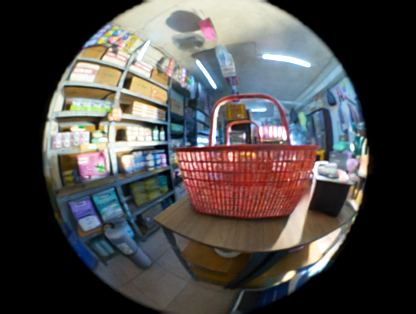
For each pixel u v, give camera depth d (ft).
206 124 9.848
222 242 0.485
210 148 0.642
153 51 2.494
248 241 0.445
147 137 3.402
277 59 2.683
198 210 0.858
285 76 3.979
